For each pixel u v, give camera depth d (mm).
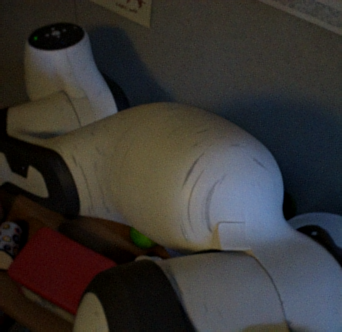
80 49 699
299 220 803
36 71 706
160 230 413
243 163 396
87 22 885
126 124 476
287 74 754
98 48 912
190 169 391
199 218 389
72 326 820
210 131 411
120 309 325
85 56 703
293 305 357
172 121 437
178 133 419
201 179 388
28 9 938
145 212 420
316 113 771
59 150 515
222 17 747
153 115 461
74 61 692
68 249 827
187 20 780
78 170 501
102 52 913
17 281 796
